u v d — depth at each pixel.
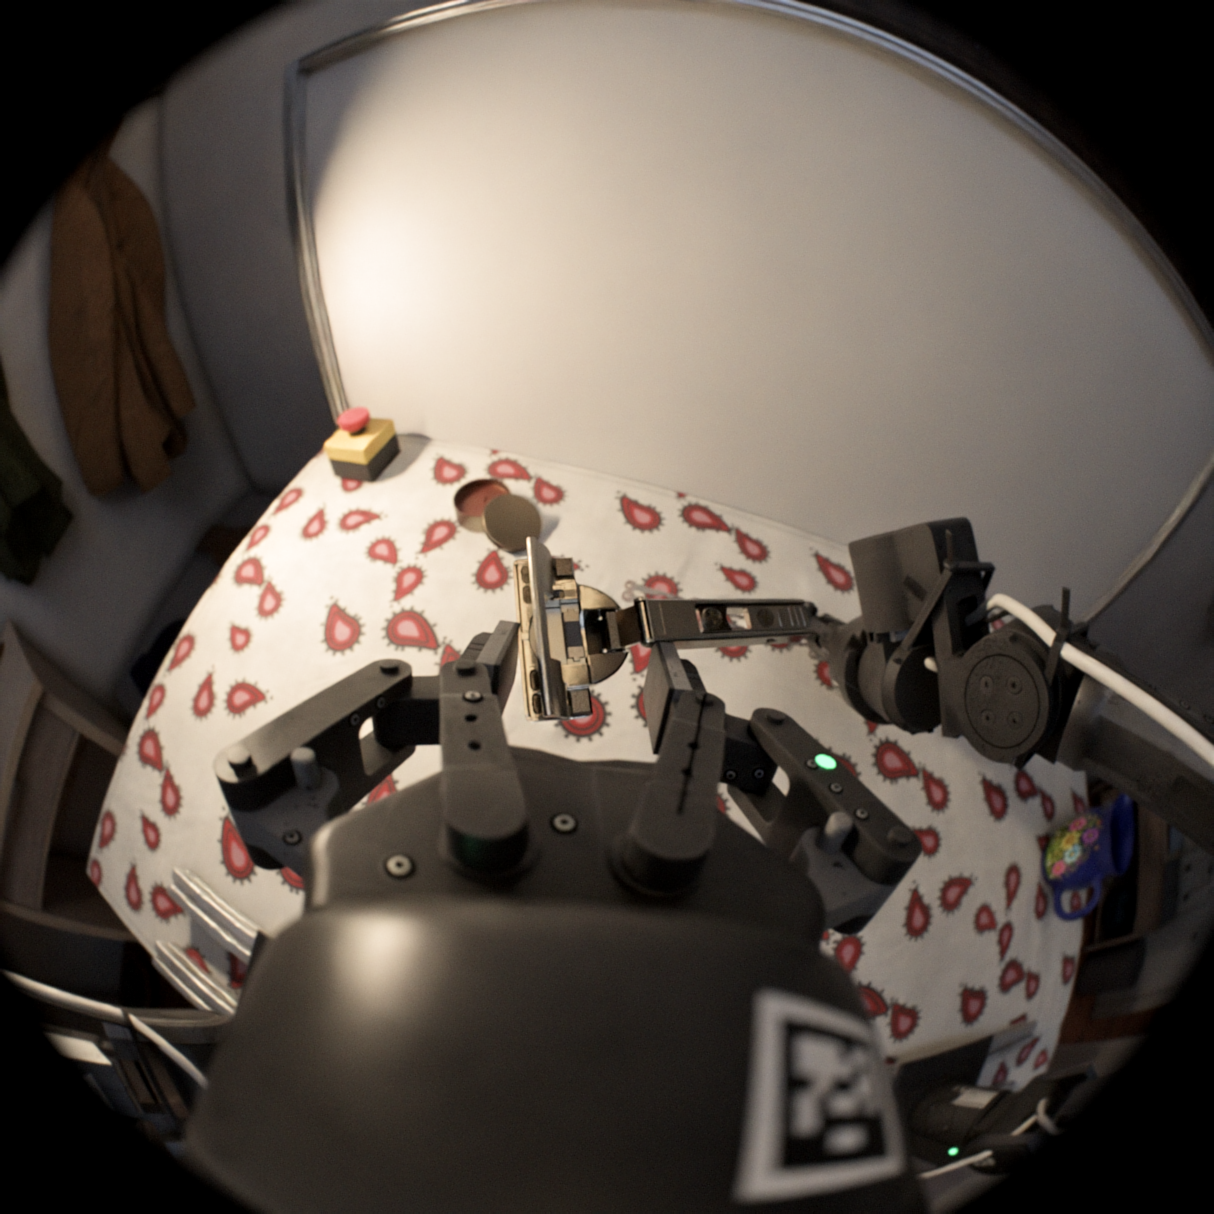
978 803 0.341
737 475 0.494
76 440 0.337
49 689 0.282
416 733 0.108
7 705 0.194
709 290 0.332
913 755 0.372
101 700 0.546
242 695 0.345
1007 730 0.136
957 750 0.376
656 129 0.209
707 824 0.062
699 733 0.090
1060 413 0.259
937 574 0.178
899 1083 0.157
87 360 0.270
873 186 0.193
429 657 0.391
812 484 0.470
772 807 0.105
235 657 0.364
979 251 0.190
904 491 0.429
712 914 0.054
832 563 0.501
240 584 0.412
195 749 0.305
